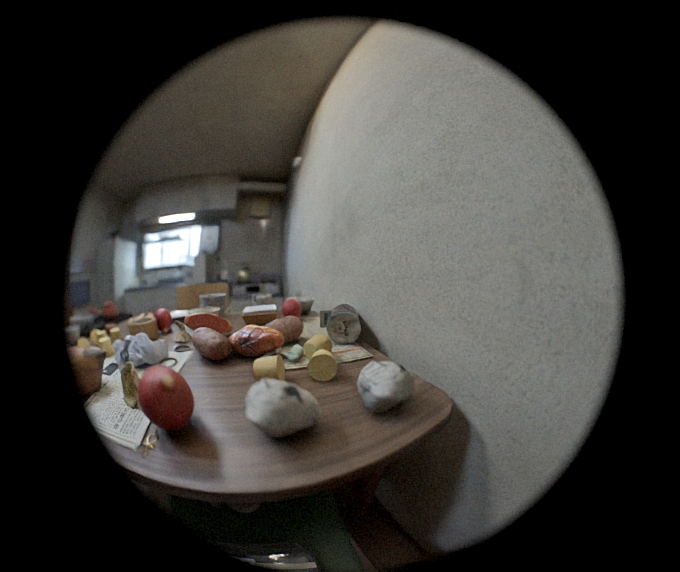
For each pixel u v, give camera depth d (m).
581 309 0.064
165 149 0.813
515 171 0.111
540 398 0.096
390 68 0.209
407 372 0.187
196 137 0.919
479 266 0.192
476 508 0.091
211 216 2.079
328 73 0.582
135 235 1.456
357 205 0.476
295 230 1.427
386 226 0.369
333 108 0.612
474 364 0.197
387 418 0.172
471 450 0.165
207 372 0.232
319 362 0.255
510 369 0.145
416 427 0.152
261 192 2.309
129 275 1.357
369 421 0.170
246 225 2.396
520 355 0.135
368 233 0.436
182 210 1.630
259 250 2.543
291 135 1.366
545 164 0.067
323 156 0.749
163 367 0.109
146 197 1.245
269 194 2.424
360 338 0.497
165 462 0.052
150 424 0.082
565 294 0.084
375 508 0.358
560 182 0.059
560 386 0.074
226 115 0.809
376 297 0.420
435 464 0.220
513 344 0.146
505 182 0.130
